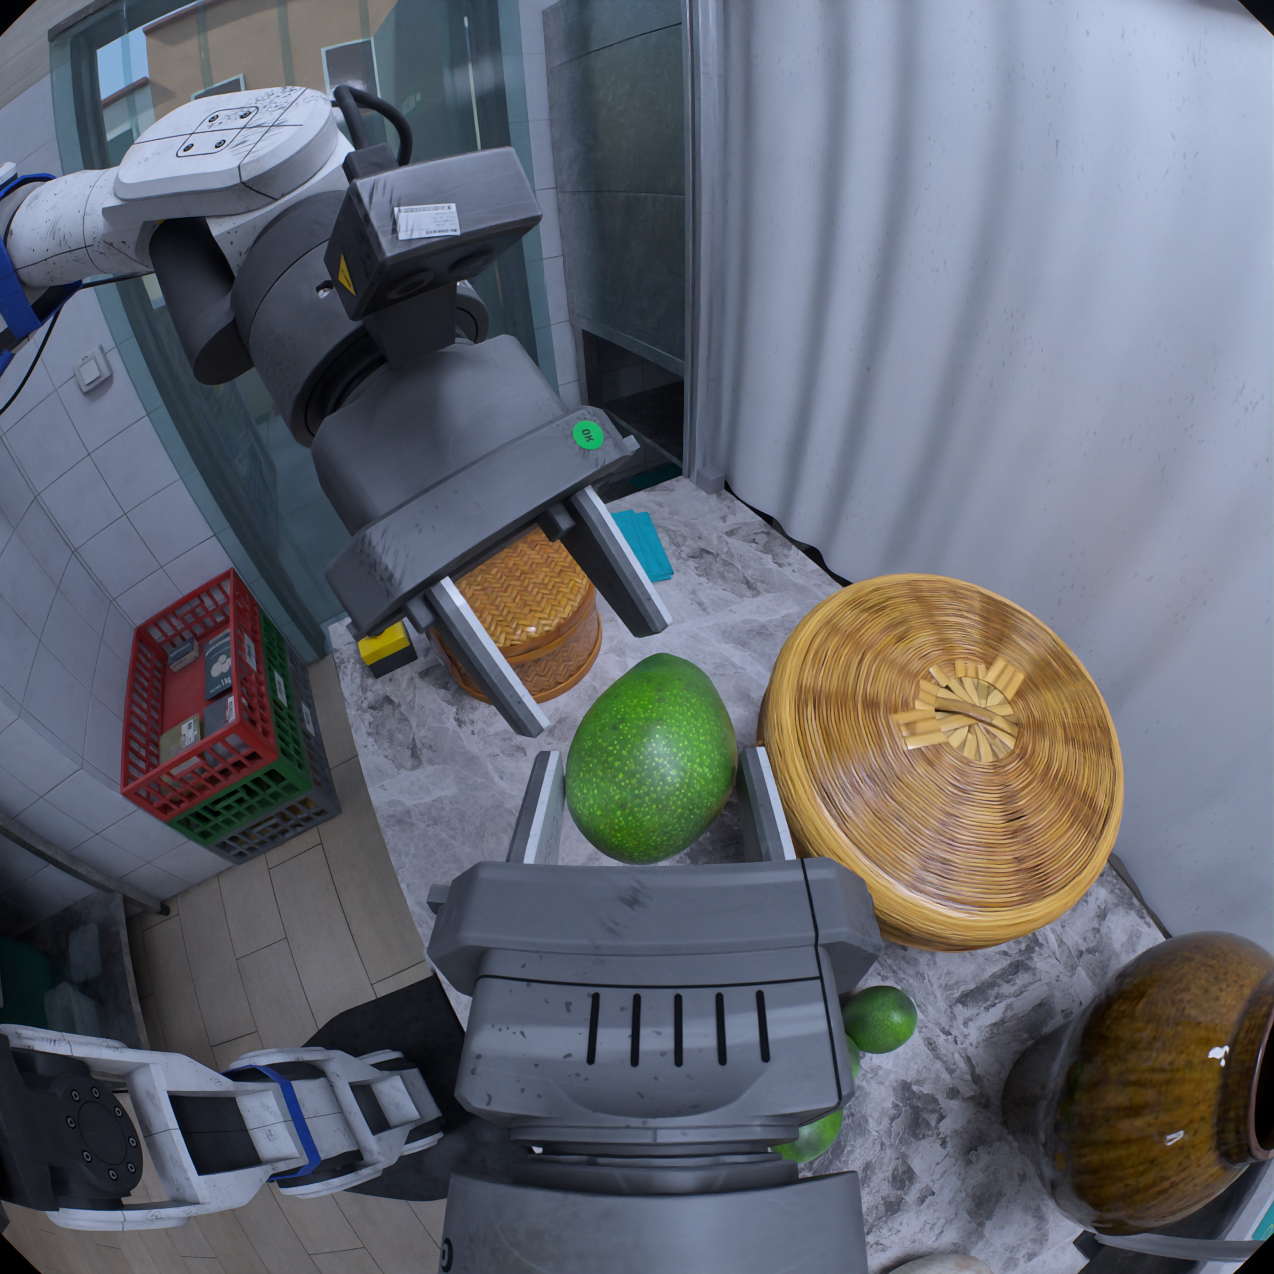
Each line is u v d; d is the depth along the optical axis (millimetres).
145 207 94
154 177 84
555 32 650
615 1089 76
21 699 533
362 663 702
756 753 179
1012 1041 346
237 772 954
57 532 779
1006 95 207
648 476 1839
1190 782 331
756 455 815
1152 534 318
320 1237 486
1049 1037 289
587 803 168
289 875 1137
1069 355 324
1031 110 198
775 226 532
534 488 162
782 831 144
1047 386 361
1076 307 292
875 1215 249
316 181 124
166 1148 156
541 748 612
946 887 275
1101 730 327
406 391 147
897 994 343
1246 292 136
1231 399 195
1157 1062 137
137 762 897
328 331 126
